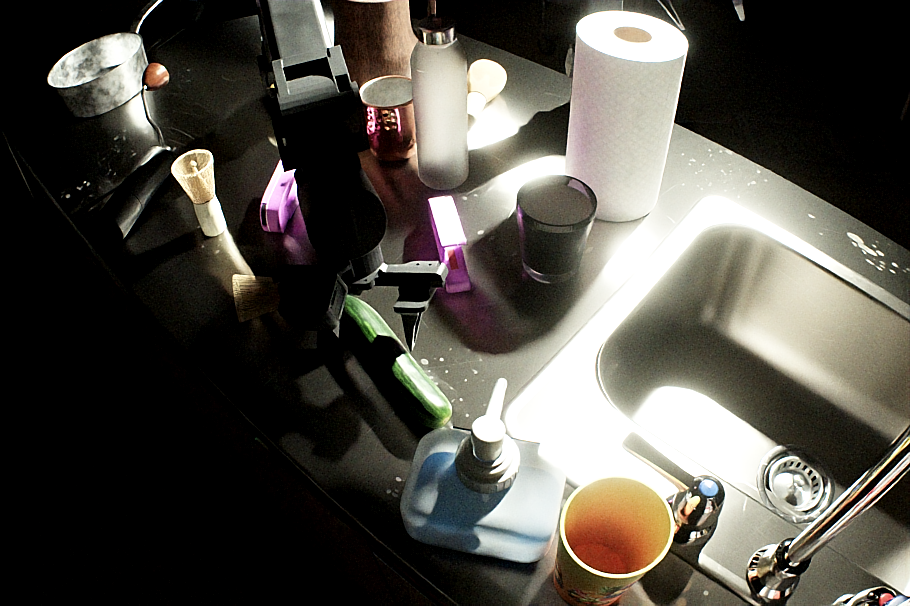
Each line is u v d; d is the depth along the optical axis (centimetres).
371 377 67.4
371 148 88.3
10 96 262.4
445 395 65.9
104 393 172.7
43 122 105.2
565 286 75.0
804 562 46.2
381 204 50.8
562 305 73.2
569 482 59.1
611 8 82.4
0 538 138.9
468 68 107.3
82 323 190.3
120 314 127.7
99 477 154.6
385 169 89.6
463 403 65.2
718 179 87.6
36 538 140.5
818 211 83.3
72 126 103.0
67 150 97.9
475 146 92.5
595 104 71.0
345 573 119.1
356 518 57.3
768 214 82.8
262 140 95.4
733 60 291.3
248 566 140.8
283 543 145.2
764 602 49.3
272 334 71.3
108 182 90.9
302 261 78.5
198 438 164.0
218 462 159.4
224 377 67.5
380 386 66.7
